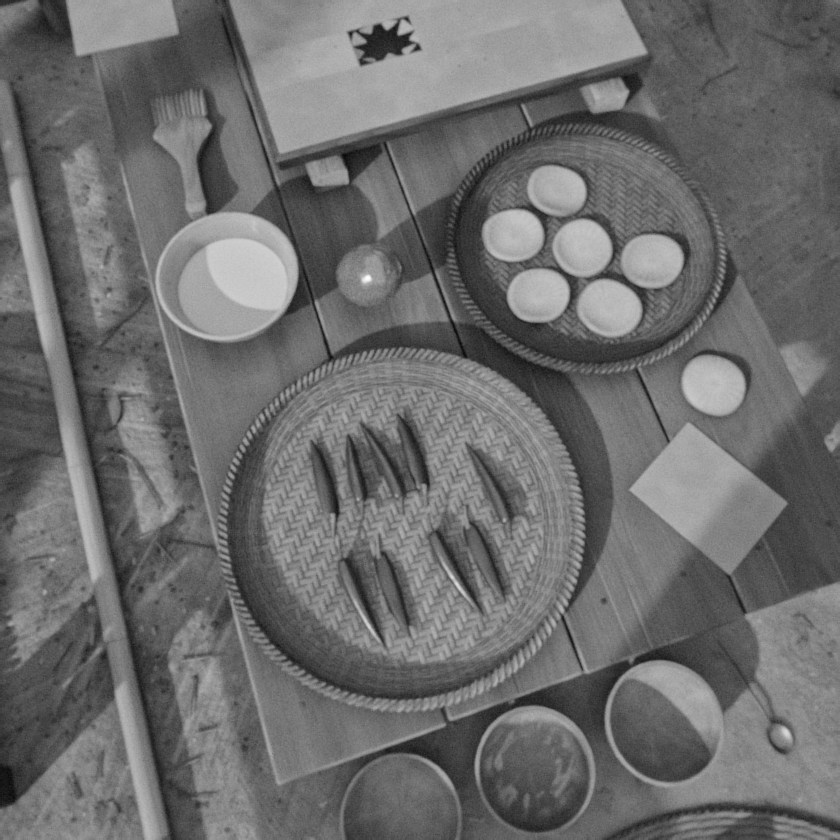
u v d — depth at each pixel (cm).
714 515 90.3
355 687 82.9
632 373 95.7
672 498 90.9
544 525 89.3
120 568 130.0
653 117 106.9
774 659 126.0
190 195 100.2
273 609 86.2
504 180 102.9
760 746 122.1
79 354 141.4
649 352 93.2
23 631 126.9
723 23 164.2
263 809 119.2
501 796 117.6
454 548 88.5
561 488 89.7
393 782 119.4
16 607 128.1
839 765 121.3
